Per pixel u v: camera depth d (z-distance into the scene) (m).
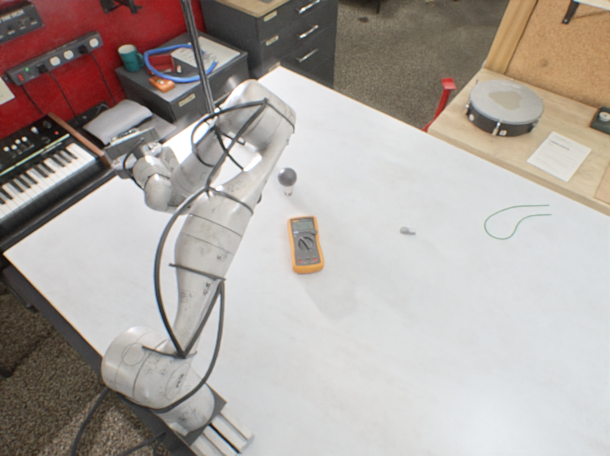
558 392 0.859
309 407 0.840
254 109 0.590
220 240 0.568
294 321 0.956
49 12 1.546
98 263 1.053
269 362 0.897
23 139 1.505
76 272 1.037
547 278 1.028
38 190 1.407
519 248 1.084
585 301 0.989
